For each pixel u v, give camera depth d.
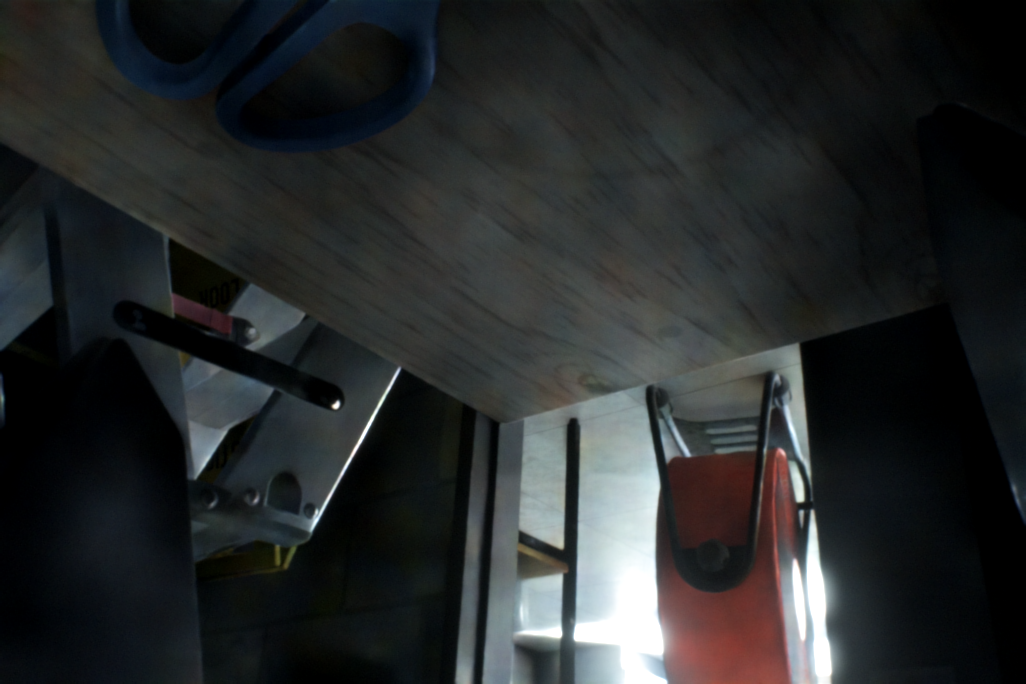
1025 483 0.066
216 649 1.984
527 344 0.276
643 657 4.651
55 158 0.216
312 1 0.170
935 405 0.305
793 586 2.122
